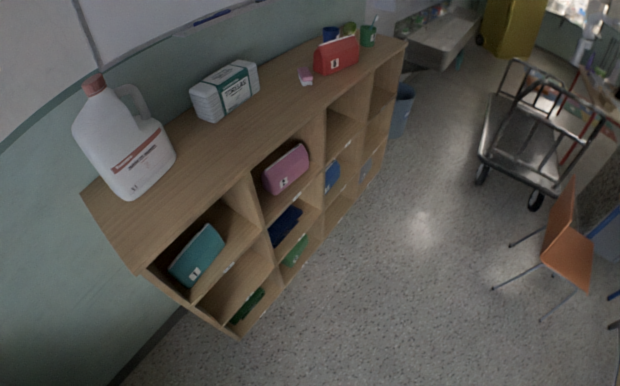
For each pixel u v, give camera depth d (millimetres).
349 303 1360
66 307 687
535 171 1436
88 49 472
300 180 996
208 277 772
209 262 782
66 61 439
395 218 1671
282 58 1012
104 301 837
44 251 569
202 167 649
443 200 1746
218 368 1156
